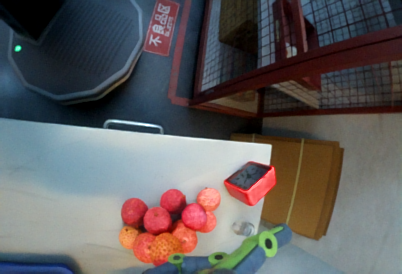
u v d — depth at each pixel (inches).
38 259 4.51
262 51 19.89
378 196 17.68
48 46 16.05
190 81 39.20
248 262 2.58
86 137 6.12
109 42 20.97
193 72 39.45
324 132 28.93
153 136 7.68
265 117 43.67
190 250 5.89
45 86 16.67
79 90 19.49
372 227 17.27
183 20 37.02
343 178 24.14
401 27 5.18
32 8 10.54
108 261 6.45
